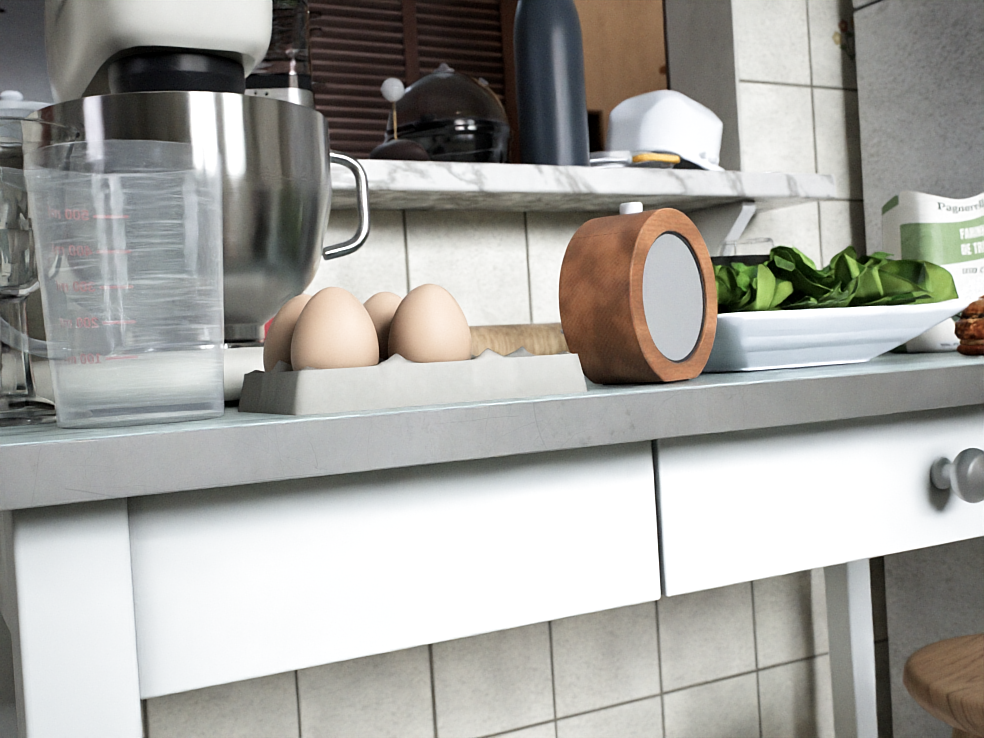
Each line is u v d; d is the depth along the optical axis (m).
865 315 0.734
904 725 1.578
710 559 0.623
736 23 1.531
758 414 0.576
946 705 0.984
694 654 1.481
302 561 0.513
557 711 1.380
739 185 1.339
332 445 0.466
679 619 1.470
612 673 1.419
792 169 1.575
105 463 0.423
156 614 0.482
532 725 1.364
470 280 1.331
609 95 3.664
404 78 2.655
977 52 1.407
